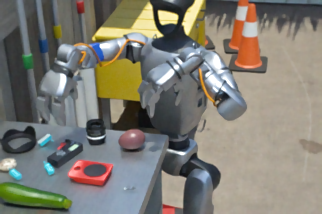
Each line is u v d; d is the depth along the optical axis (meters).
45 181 1.633
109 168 1.642
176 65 1.641
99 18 3.714
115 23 3.026
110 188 1.598
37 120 2.167
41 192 1.522
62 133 1.852
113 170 1.671
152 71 1.665
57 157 1.689
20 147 1.747
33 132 1.814
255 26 4.214
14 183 1.539
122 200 1.552
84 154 1.746
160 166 1.741
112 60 1.874
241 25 4.533
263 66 4.317
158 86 1.623
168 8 1.764
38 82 2.853
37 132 1.860
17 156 1.744
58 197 1.509
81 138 1.824
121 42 1.891
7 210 1.528
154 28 2.942
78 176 1.613
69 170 1.676
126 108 3.603
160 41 1.866
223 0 5.582
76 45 1.745
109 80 3.015
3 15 1.938
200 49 1.836
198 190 1.975
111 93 3.050
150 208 1.707
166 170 2.043
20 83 2.663
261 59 4.424
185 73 1.649
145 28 2.945
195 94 1.864
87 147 1.778
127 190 1.589
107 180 1.630
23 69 2.682
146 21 3.043
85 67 1.820
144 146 1.777
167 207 2.939
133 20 3.059
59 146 1.787
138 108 3.600
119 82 3.009
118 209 1.520
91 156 1.735
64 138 1.826
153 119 1.971
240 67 4.311
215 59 1.769
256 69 4.276
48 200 1.510
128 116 3.517
